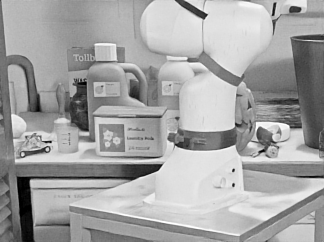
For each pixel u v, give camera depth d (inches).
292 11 78.23
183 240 60.43
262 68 111.12
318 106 88.11
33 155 86.62
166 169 64.29
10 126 78.53
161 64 110.41
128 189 68.98
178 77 92.02
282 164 84.41
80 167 83.62
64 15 108.09
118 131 85.32
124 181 85.18
